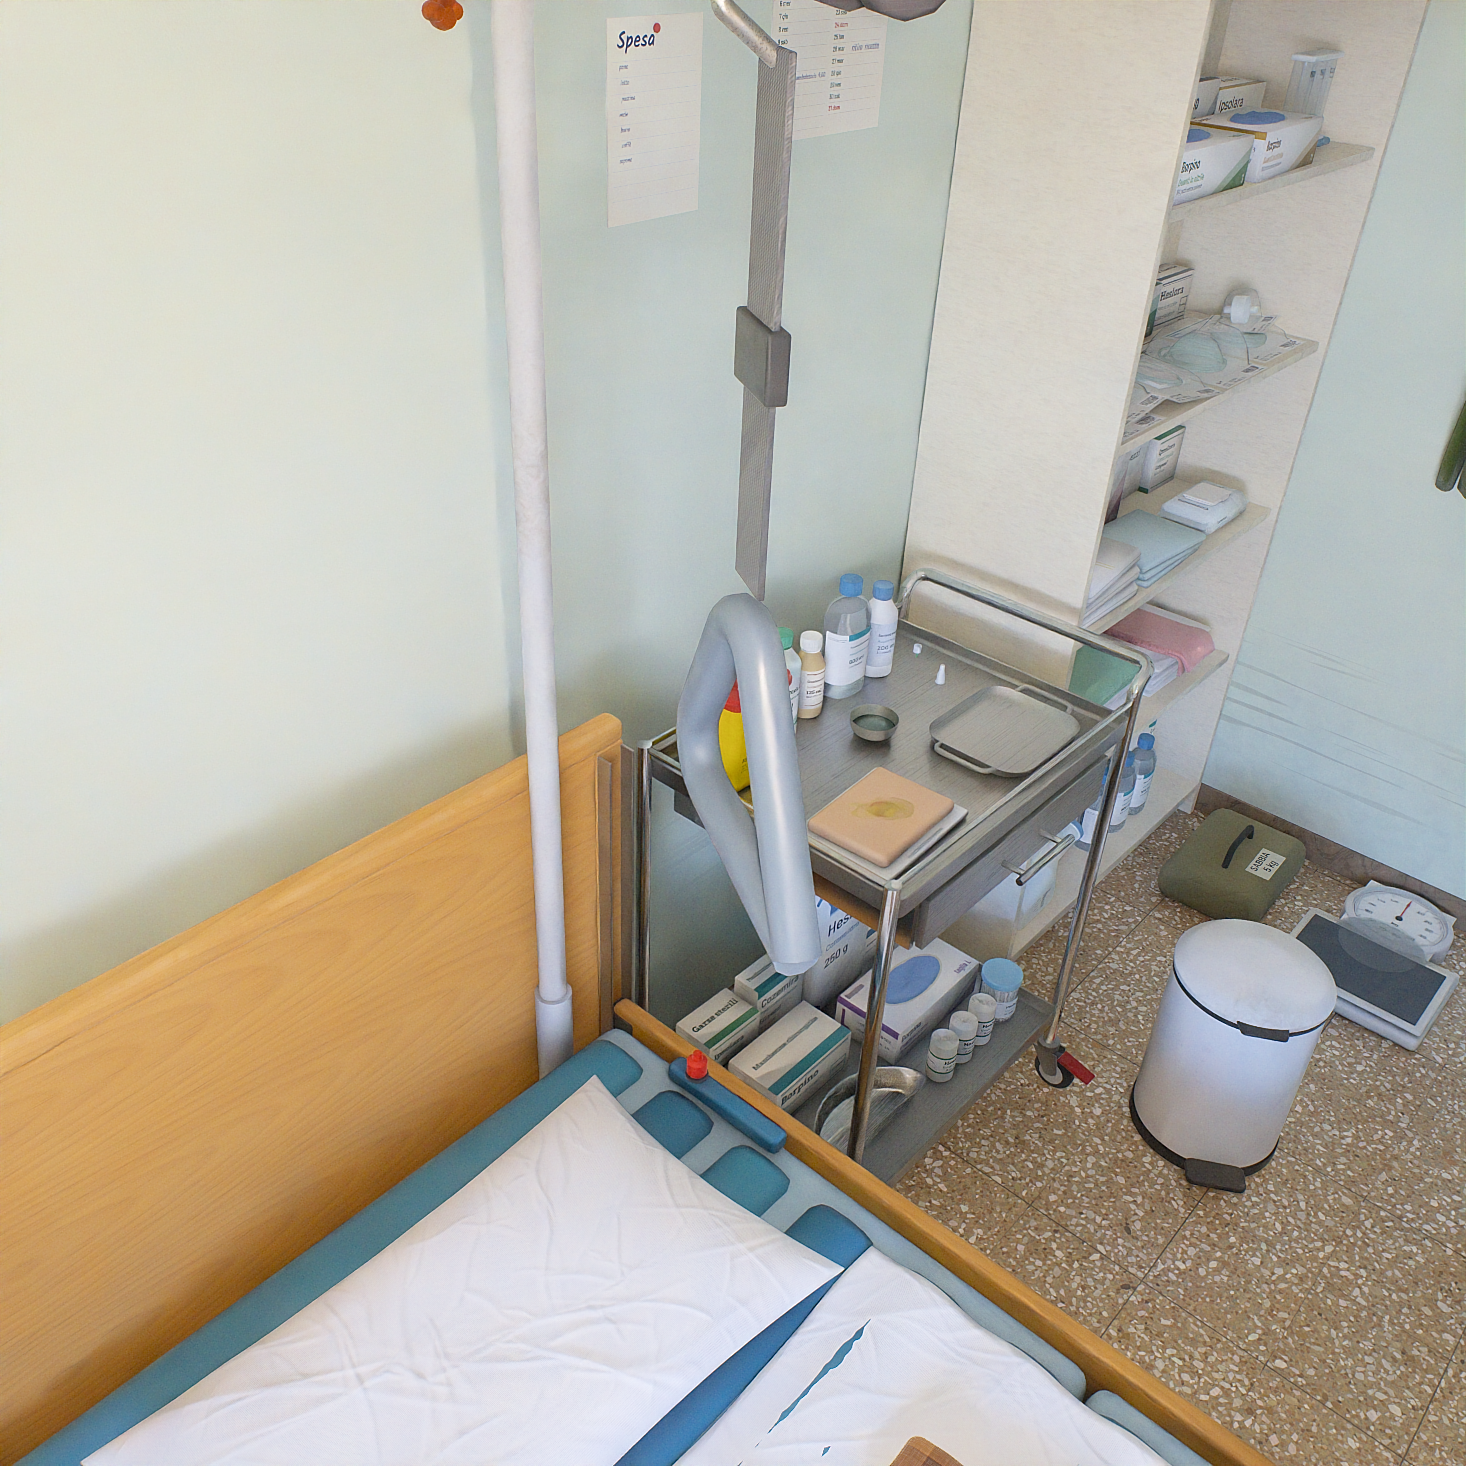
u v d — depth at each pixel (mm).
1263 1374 1947
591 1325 1293
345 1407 1204
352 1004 1473
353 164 1246
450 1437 1192
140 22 1060
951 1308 1424
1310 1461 1844
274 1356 1256
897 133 1833
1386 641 2667
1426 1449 1865
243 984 1340
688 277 1640
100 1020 1217
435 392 1422
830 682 1990
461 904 1545
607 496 1688
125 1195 1334
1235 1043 2075
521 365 1235
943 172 1950
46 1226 1274
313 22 1164
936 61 1834
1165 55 1696
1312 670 2796
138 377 1174
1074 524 2052
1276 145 2006
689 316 1669
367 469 1396
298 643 1418
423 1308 1291
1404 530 2561
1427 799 2738
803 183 1729
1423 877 2809
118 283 1128
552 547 1650
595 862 1713
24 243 1061
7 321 1075
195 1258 1447
